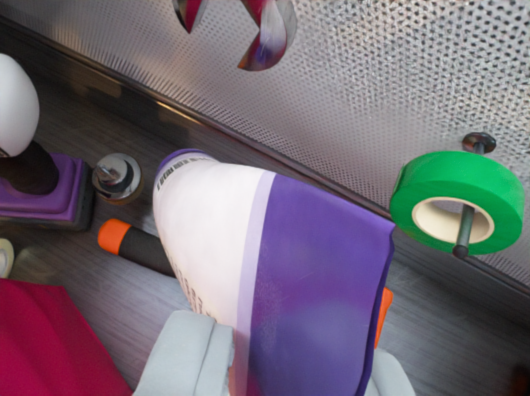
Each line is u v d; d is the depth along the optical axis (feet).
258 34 0.443
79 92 1.411
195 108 1.055
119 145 1.404
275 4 0.391
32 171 0.922
